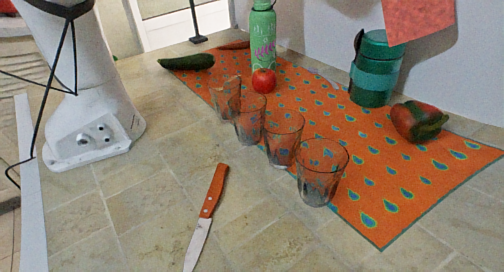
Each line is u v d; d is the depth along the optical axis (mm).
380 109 642
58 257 422
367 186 475
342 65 800
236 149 577
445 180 472
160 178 530
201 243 414
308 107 673
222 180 492
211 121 664
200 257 402
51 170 571
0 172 1484
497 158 503
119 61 997
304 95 717
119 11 1918
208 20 2128
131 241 431
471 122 582
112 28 1944
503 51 523
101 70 531
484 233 402
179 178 526
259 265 386
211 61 845
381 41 556
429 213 428
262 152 563
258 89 721
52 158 589
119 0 1887
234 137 609
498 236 400
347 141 567
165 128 656
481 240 395
